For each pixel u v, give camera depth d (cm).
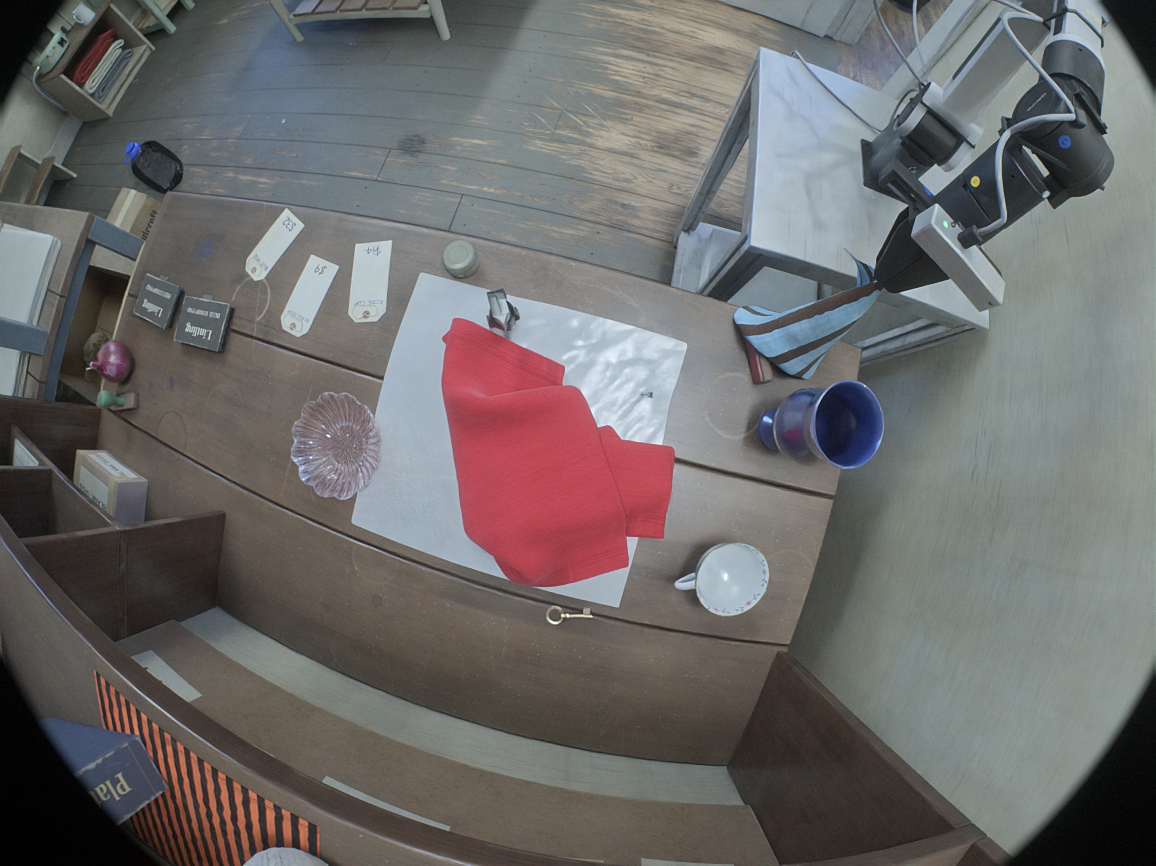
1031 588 35.4
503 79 144.5
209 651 39.0
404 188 138.7
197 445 53.4
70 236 47.4
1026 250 47.5
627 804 37.8
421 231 57.3
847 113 57.0
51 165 122.0
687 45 147.8
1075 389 36.2
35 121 112.2
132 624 32.9
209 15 155.9
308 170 140.0
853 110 56.5
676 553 52.7
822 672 72.8
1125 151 25.9
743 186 139.8
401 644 50.8
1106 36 23.0
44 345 44.5
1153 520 20.6
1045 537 36.0
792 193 54.8
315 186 139.1
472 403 49.3
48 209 48.4
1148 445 23.5
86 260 51.9
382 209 137.8
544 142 141.0
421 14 133.0
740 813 37.0
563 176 139.4
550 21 148.8
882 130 55.5
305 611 50.9
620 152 140.7
